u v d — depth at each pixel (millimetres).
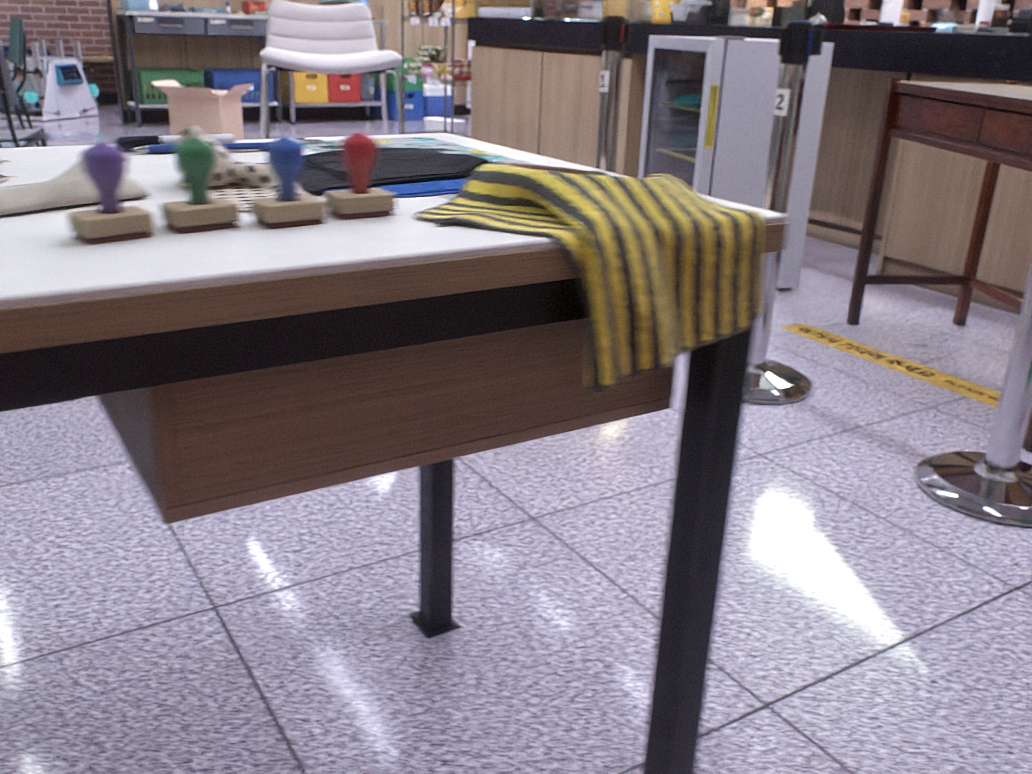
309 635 1448
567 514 1830
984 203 2959
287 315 575
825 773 1214
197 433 633
